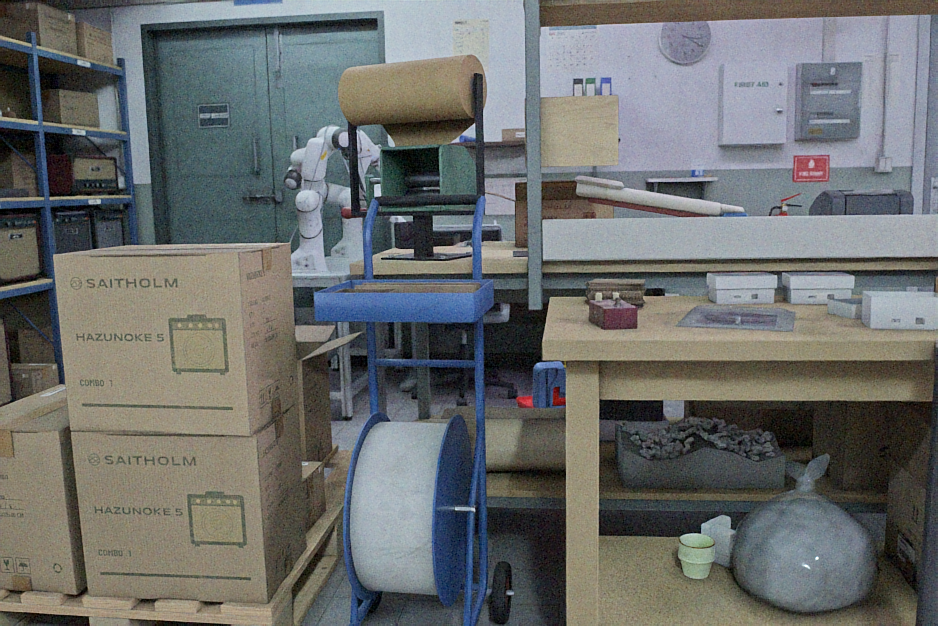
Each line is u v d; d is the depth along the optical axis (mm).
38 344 4429
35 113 4076
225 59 4951
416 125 2243
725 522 1917
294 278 3786
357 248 4569
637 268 2050
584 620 1559
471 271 2098
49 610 1897
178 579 1865
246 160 5031
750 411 2525
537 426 2307
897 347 1368
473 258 1873
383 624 2029
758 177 4613
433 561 1637
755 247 1981
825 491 2141
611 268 2057
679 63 4554
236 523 1827
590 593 1549
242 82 4961
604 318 1523
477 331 1895
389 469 1704
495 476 2319
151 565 1865
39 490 1874
